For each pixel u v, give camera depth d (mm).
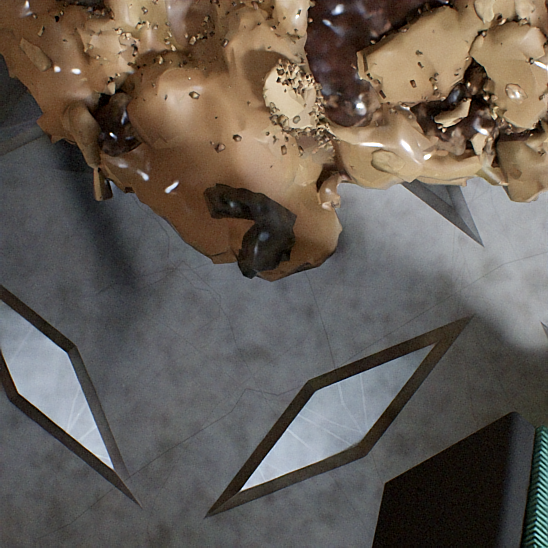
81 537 153
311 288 147
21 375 153
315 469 148
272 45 132
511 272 144
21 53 140
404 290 146
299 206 139
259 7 133
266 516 149
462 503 81
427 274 145
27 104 151
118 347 151
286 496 149
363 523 148
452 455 85
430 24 129
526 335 144
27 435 153
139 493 152
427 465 86
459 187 144
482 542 77
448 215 144
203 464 150
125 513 152
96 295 151
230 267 149
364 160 135
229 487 150
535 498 80
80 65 139
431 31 129
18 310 153
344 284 147
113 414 152
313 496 148
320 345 147
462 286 145
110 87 138
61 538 153
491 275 144
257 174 136
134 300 151
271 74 129
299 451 148
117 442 152
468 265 144
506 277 144
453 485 83
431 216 145
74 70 139
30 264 152
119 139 139
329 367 147
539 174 134
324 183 139
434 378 146
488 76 129
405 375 146
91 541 153
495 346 144
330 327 147
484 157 135
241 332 149
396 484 88
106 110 139
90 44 136
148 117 136
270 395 149
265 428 149
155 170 139
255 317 148
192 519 151
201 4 138
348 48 132
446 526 81
